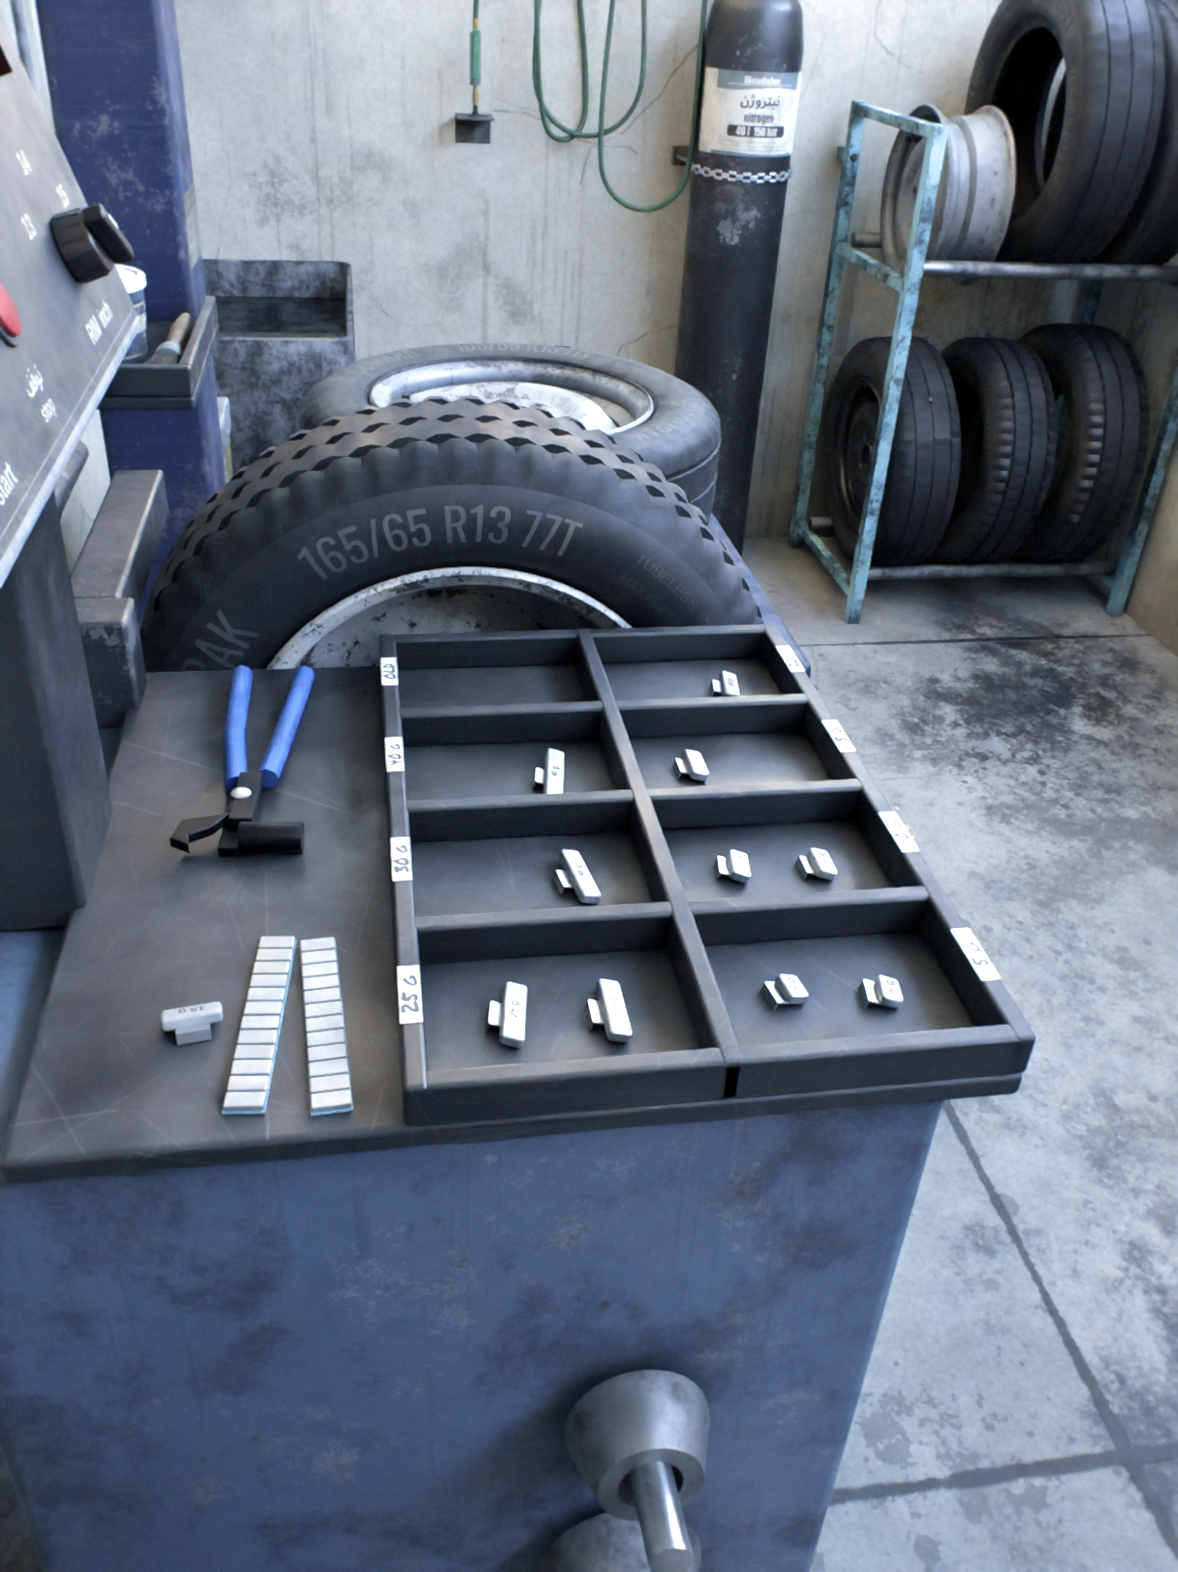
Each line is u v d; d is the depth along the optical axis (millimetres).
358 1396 704
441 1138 581
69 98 1289
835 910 691
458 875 734
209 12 2672
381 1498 763
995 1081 620
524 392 1717
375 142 2851
